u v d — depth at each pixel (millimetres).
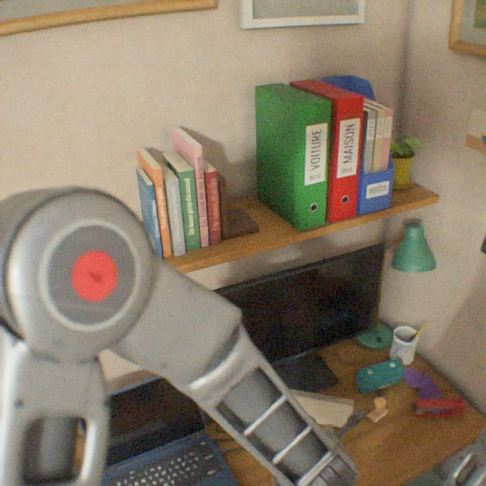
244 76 1131
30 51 901
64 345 284
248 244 1077
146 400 1206
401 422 1315
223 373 398
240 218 1151
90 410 303
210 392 403
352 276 1361
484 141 1128
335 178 1094
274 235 1109
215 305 386
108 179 1103
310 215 1111
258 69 1138
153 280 342
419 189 1307
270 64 1145
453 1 1061
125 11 923
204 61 1072
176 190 970
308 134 1006
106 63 980
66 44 926
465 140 1186
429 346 1514
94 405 305
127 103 1041
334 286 1349
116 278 301
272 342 1354
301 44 1154
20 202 292
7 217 285
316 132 1013
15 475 266
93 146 1051
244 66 1119
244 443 448
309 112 983
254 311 1270
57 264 273
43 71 931
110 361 1345
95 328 294
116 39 966
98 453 308
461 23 1076
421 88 1282
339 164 1080
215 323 386
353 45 1217
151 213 973
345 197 1133
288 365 1497
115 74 1000
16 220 269
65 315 278
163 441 1245
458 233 1290
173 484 1154
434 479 1430
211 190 1010
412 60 1283
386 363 1431
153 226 986
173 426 1252
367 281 1397
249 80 1141
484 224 1195
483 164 1151
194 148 956
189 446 1259
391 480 1153
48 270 270
